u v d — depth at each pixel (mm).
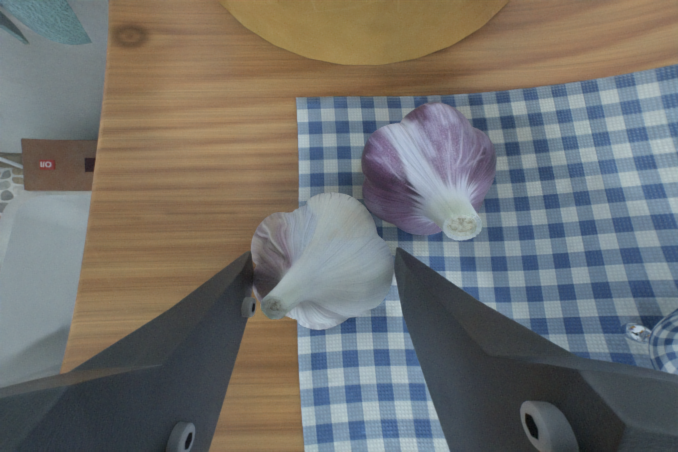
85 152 679
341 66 174
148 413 67
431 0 139
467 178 114
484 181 121
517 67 173
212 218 159
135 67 175
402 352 146
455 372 85
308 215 124
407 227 132
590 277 151
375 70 173
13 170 958
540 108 167
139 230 158
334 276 109
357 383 143
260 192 161
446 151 115
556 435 53
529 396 60
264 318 149
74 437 52
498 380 68
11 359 682
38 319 721
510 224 156
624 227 156
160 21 180
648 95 168
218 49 176
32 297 707
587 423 50
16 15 398
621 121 166
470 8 153
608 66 172
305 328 147
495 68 173
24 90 633
